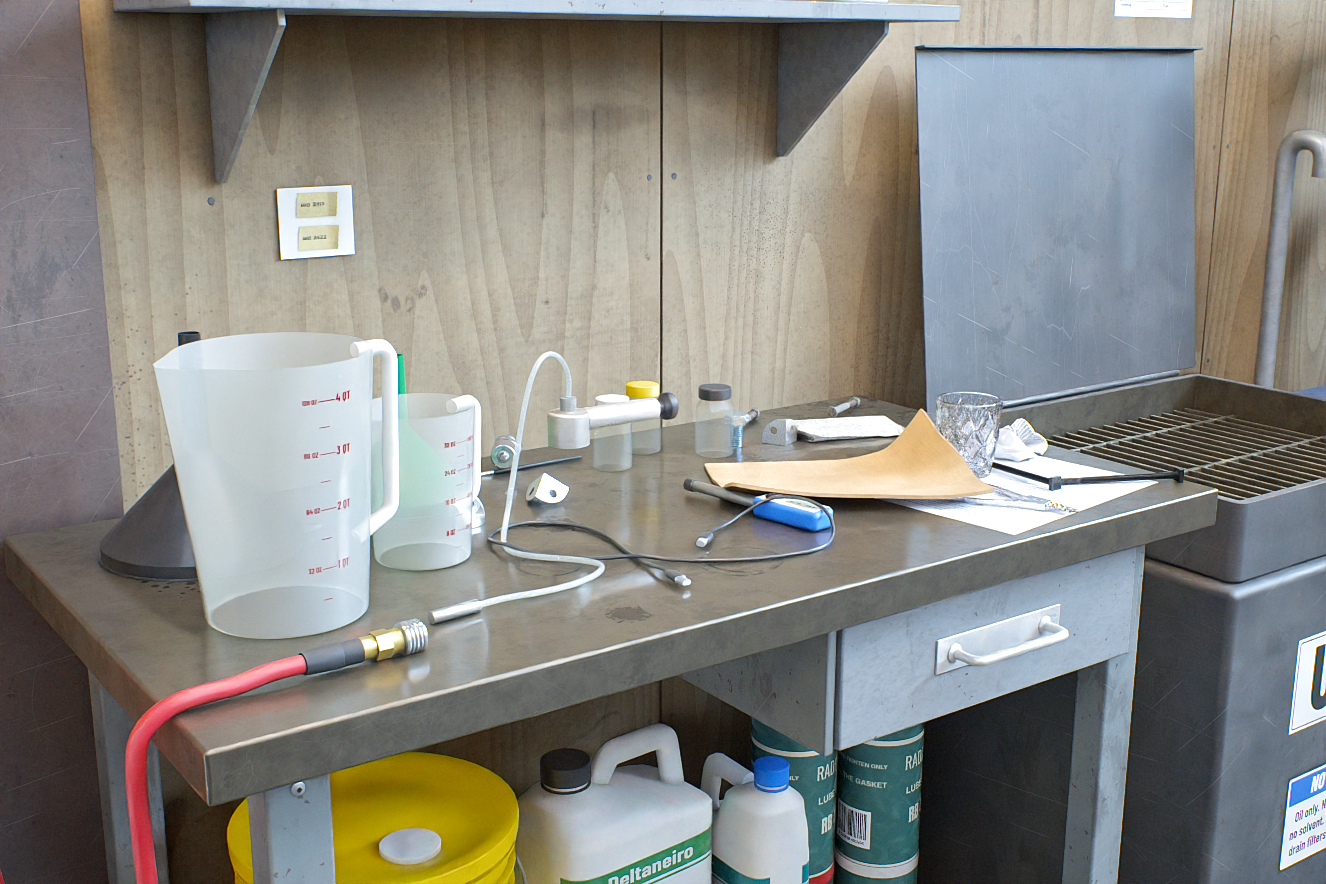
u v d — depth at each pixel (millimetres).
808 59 2052
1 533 1598
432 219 1847
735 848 1912
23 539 1579
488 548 1554
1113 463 1883
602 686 1301
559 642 1307
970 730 2243
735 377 2173
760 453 1926
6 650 1625
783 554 1525
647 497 1734
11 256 1549
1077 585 1705
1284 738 1974
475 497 1586
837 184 2211
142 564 1458
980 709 2220
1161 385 2523
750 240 2139
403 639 1269
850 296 2270
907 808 2107
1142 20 2526
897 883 2130
